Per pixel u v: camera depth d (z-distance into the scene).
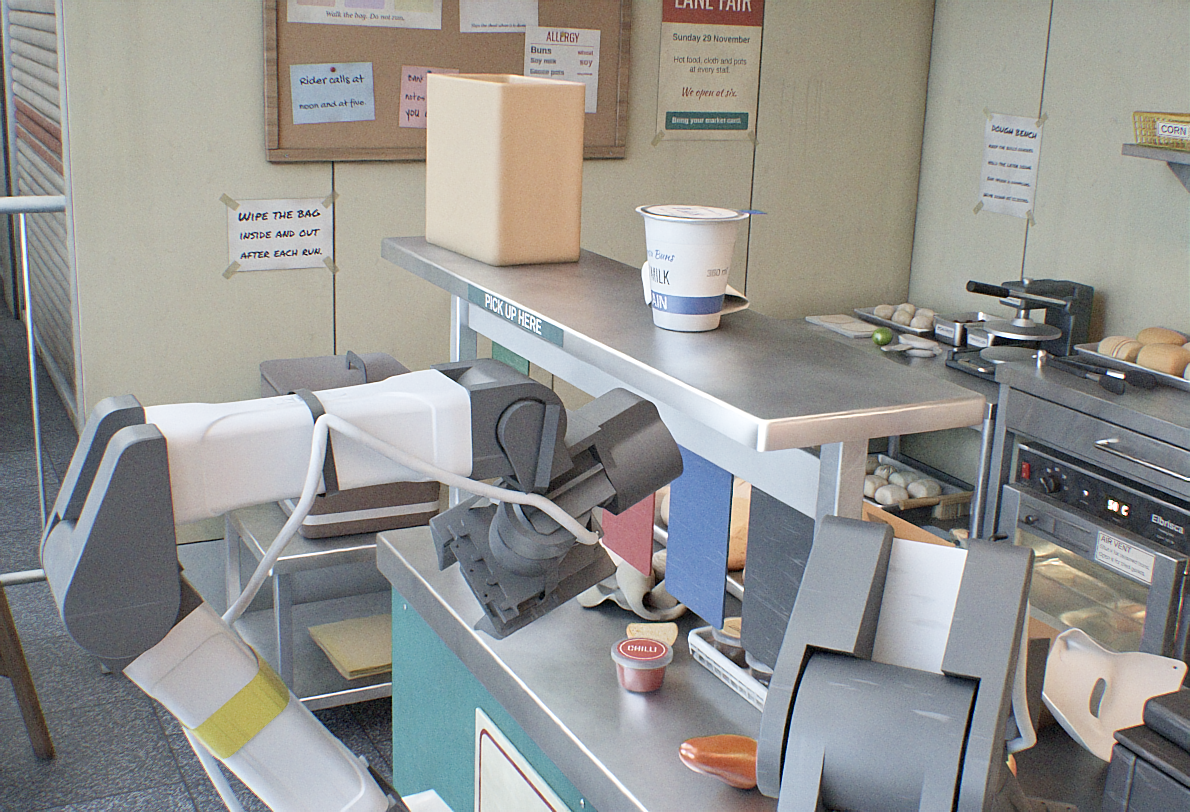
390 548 1.691
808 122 3.784
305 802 0.851
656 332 1.205
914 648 0.600
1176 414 2.648
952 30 3.836
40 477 3.220
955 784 0.523
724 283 1.212
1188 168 3.027
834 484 1.024
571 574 0.991
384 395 0.824
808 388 1.043
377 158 3.220
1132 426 2.675
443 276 1.459
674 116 3.581
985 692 0.535
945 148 3.907
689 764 1.151
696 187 3.670
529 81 1.586
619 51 3.446
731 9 3.580
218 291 3.144
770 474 1.121
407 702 1.750
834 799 0.547
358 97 3.168
